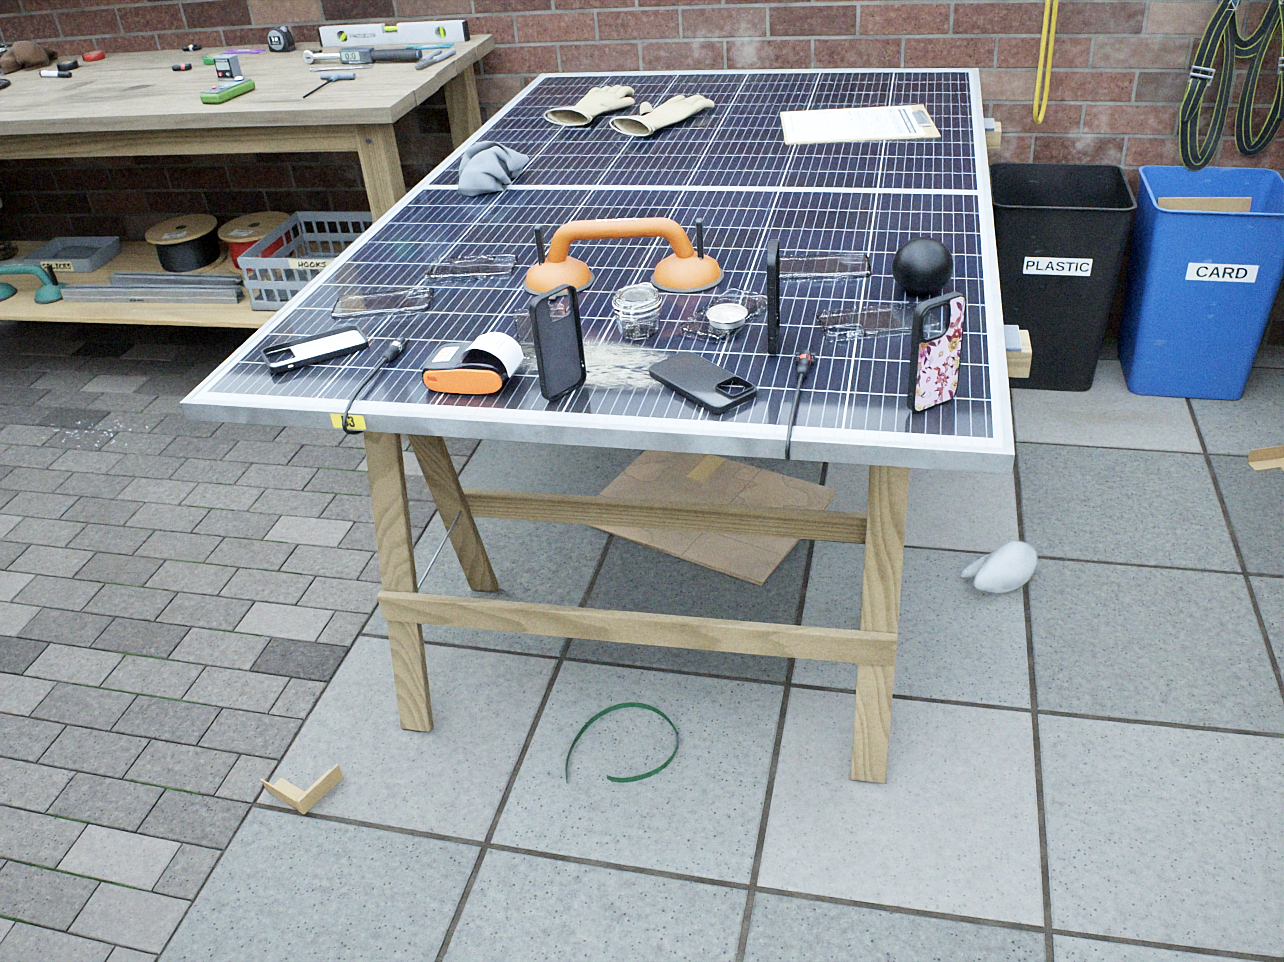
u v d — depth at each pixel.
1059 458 2.588
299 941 1.681
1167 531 2.332
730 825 1.804
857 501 2.514
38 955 1.687
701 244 1.683
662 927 1.658
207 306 3.052
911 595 2.234
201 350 3.453
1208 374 2.704
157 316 3.026
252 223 3.236
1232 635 2.059
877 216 1.877
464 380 1.456
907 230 1.818
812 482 2.589
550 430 1.396
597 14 2.864
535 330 1.371
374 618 2.311
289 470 2.820
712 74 2.732
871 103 2.427
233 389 1.544
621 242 1.869
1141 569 2.238
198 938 1.697
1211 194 2.718
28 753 2.056
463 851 1.802
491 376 1.444
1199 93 2.548
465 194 2.120
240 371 1.589
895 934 1.614
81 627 2.360
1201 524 2.342
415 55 2.700
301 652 2.238
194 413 1.529
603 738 1.984
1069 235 2.574
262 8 3.069
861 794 1.834
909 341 1.499
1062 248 2.598
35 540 2.650
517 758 1.963
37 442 3.054
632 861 1.761
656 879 1.729
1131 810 1.756
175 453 2.939
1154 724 1.905
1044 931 1.600
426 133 3.181
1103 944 1.567
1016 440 2.671
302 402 1.496
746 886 1.711
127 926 1.724
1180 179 2.718
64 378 3.377
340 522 2.609
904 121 2.292
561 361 1.433
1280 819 1.711
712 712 2.015
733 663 2.115
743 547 2.392
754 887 1.708
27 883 1.805
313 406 1.481
